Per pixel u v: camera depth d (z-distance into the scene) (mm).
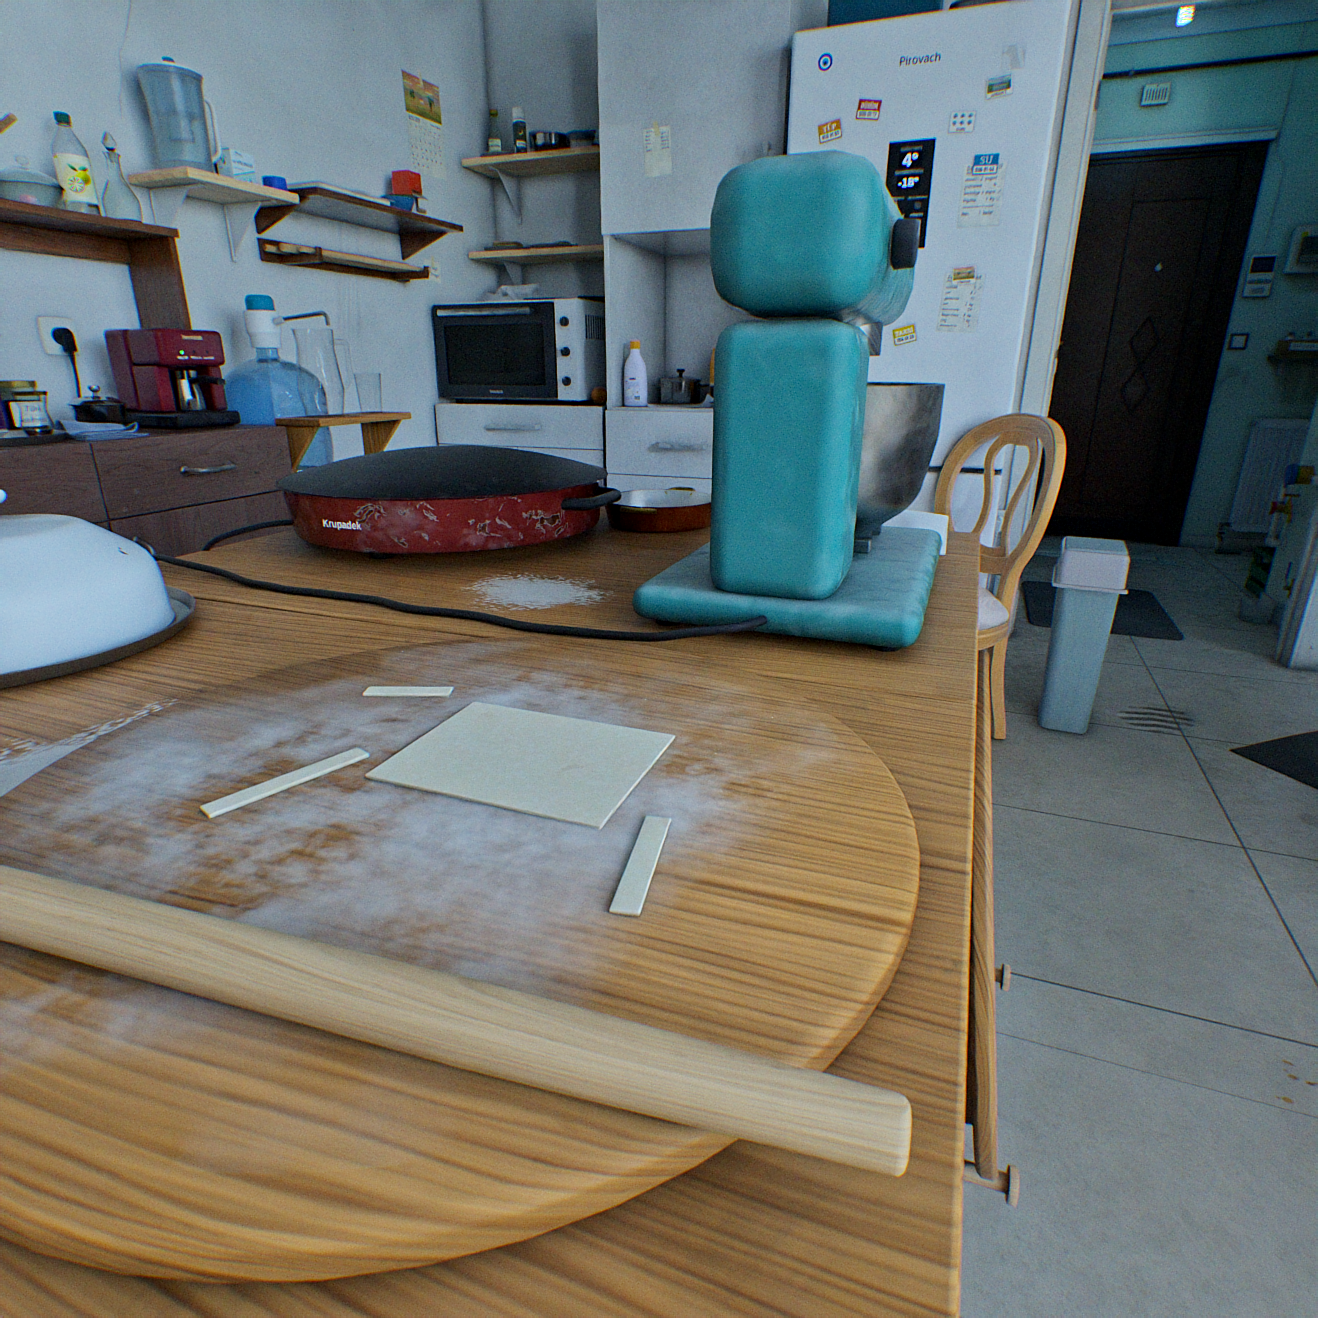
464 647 533
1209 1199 1005
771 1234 192
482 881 294
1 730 457
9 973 250
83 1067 217
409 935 266
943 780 399
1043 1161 1053
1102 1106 1132
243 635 613
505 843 317
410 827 328
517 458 906
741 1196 201
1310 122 3879
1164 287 4293
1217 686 2616
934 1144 214
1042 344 2731
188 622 631
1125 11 2433
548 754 384
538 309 2826
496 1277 184
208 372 1873
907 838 319
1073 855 1712
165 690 511
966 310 2182
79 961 248
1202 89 3983
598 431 2853
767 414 540
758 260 507
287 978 223
